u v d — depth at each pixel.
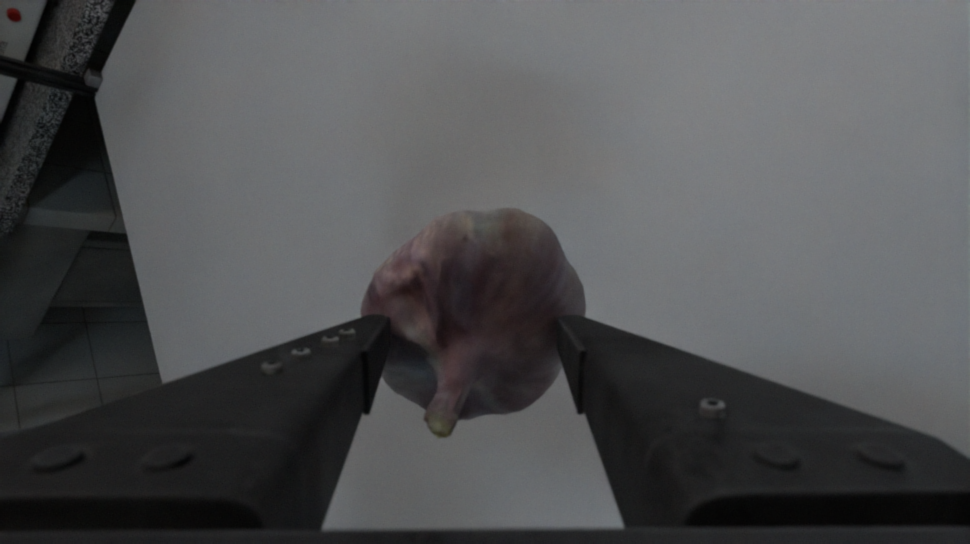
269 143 0.597
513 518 0.391
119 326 1.899
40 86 0.949
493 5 0.426
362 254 0.499
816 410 0.073
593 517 0.356
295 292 0.555
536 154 0.396
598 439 0.093
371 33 0.508
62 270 1.479
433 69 0.460
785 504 0.056
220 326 0.636
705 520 0.056
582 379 0.105
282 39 0.593
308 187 0.552
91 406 1.694
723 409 0.071
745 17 0.318
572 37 0.384
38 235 1.350
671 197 0.337
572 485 0.366
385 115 0.491
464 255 0.130
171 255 0.716
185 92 0.717
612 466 0.083
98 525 0.055
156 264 0.739
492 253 0.131
